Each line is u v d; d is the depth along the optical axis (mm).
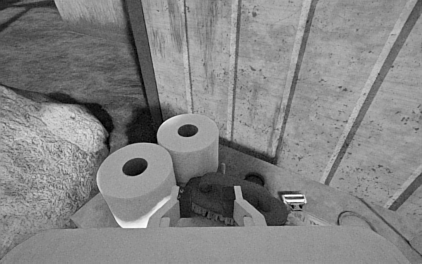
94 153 1370
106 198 329
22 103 1302
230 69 883
